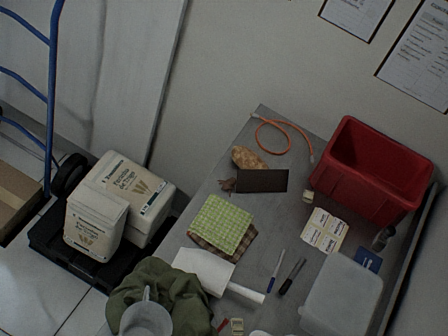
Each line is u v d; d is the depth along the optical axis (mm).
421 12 1620
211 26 1979
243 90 2095
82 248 2383
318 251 1784
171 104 2313
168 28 2008
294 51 1891
